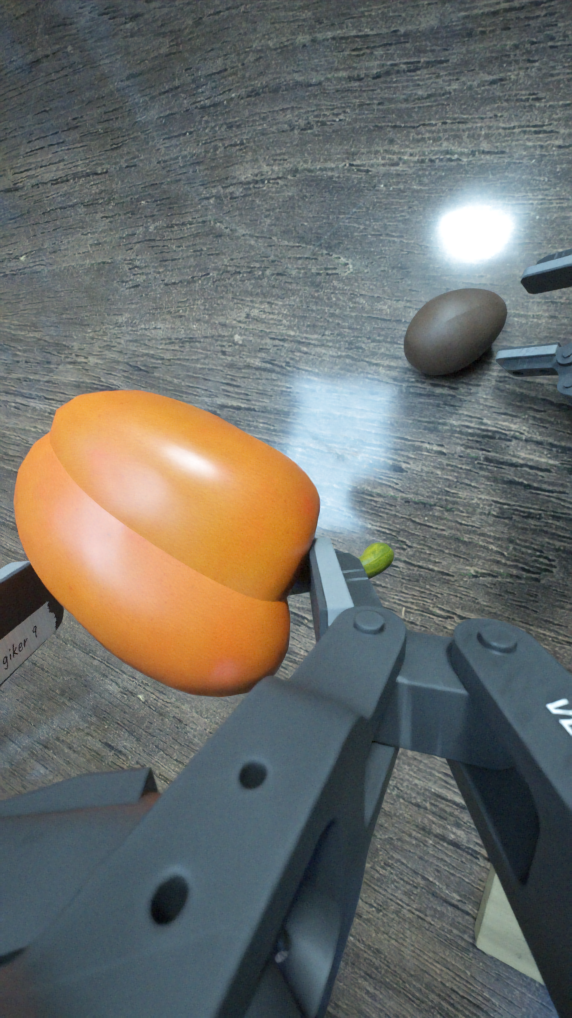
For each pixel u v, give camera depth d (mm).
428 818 324
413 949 335
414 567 316
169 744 423
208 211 368
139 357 409
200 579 74
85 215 425
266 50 338
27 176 455
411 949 335
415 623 319
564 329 270
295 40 328
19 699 515
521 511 286
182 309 386
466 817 312
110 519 74
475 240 287
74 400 81
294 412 348
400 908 337
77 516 74
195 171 371
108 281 418
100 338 427
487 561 296
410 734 54
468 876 314
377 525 326
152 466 72
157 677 76
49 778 501
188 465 73
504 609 294
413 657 55
